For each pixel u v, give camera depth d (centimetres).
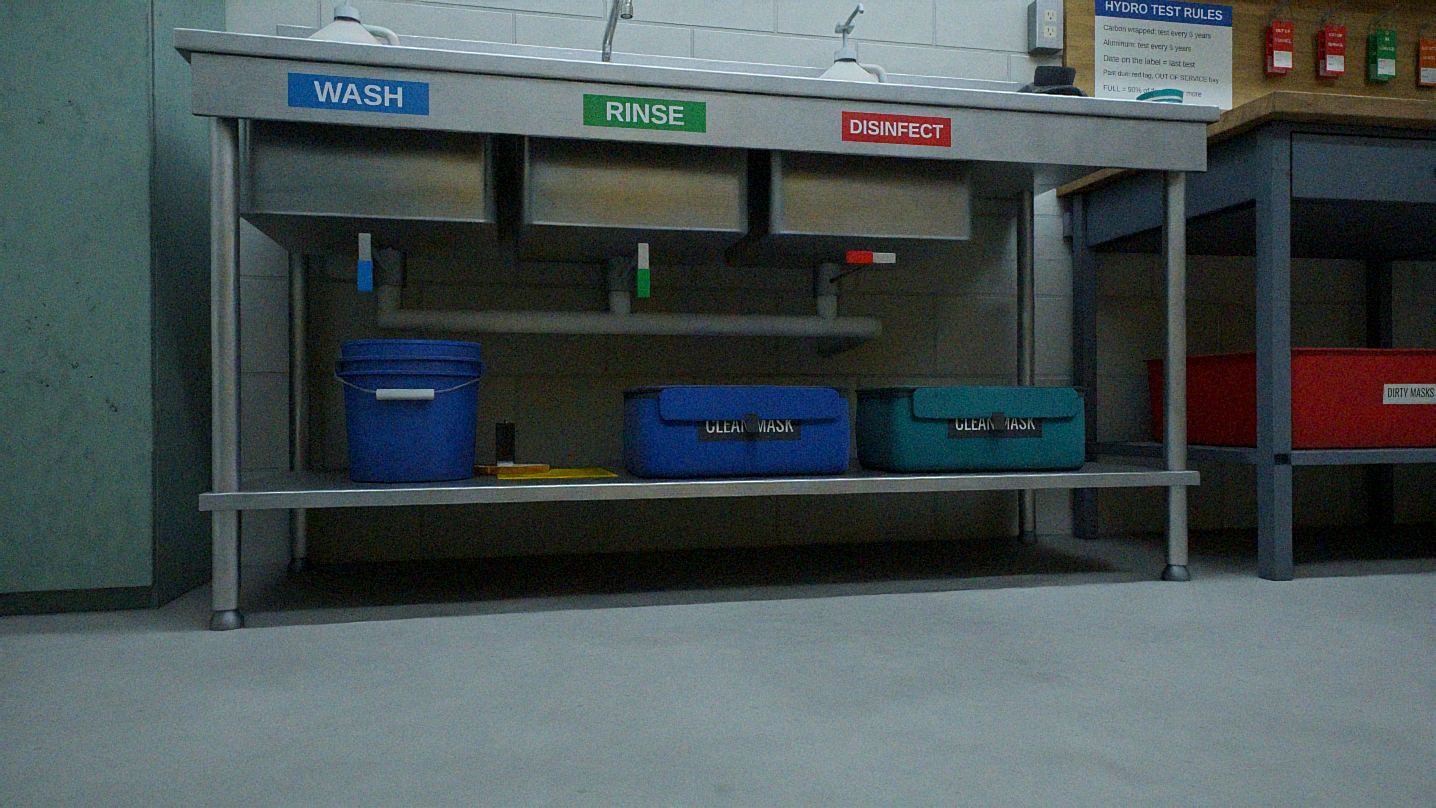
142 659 126.1
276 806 78.6
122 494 155.6
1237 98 251.0
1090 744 91.8
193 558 176.1
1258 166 181.0
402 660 124.0
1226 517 252.2
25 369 152.8
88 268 154.7
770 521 225.1
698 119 155.2
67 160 154.2
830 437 170.4
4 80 152.4
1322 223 203.6
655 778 83.6
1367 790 81.2
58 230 153.8
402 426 158.4
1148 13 245.3
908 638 134.1
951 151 165.0
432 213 154.3
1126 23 243.9
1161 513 248.0
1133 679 113.7
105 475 155.1
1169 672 116.7
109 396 155.3
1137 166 172.9
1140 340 246.9
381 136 152.7
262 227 160.0
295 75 141.9
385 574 189.7
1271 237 178.0
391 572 192.0
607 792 80.7
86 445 154.6
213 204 142.6
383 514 206.1
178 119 169.8
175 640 136.4
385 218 153.1
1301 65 255.2
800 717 99.9
